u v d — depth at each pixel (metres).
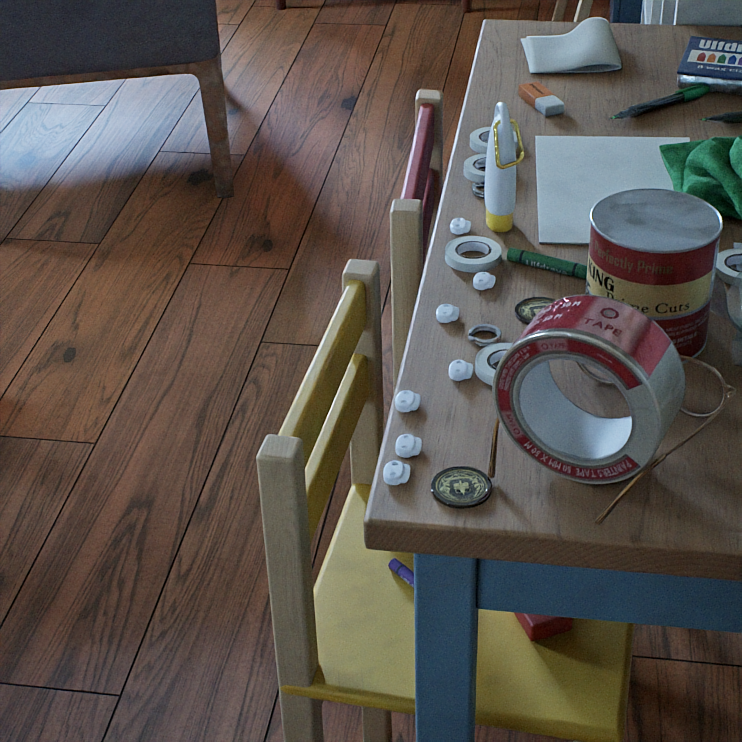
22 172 2.856
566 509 0.865
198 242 2.587
